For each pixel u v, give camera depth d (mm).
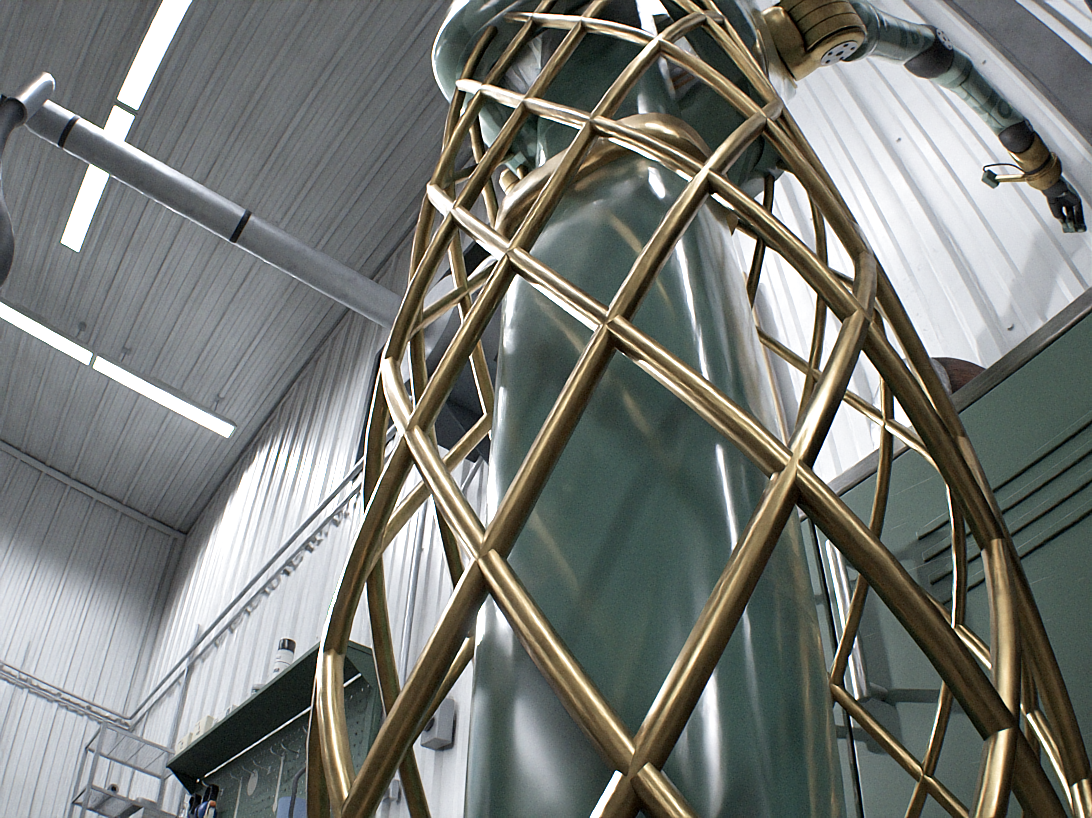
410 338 446
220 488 6565
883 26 820
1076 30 1233
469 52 631
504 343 405
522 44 541
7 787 4825
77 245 4660
